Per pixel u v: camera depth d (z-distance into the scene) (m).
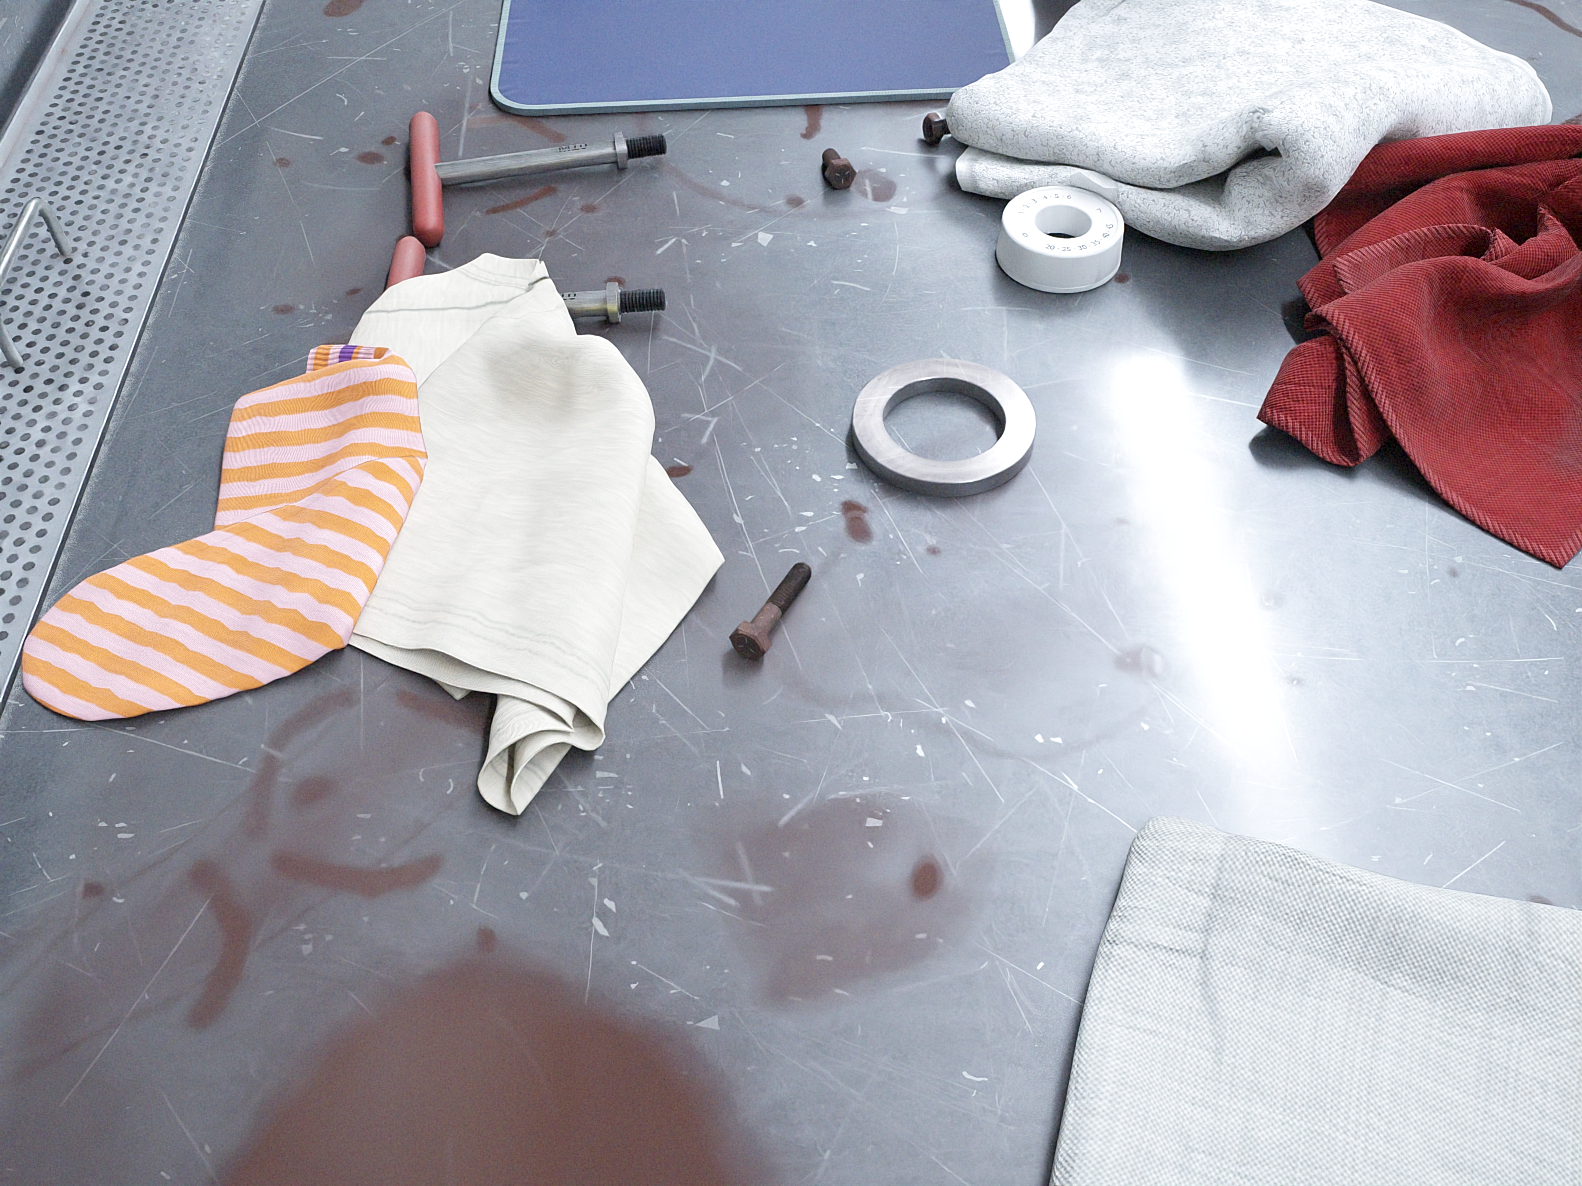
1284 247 0.654
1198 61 0.695
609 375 0.569
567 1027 0.422
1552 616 0.514
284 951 0.440
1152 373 0.601
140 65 0.805
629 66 0.756
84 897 0.453
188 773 0.482
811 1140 0.400
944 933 0.439
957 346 0.614
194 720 0.496
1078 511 0.551
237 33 0.826
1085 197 0.650
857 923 0.442
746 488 0.562
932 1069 0.412
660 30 0.779
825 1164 0.396
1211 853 0.430
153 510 0.560
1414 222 0.609
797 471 0.568
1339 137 0.591
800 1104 0.407
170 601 0.526
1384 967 0.421
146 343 0.625
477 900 0.449
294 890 0.453
